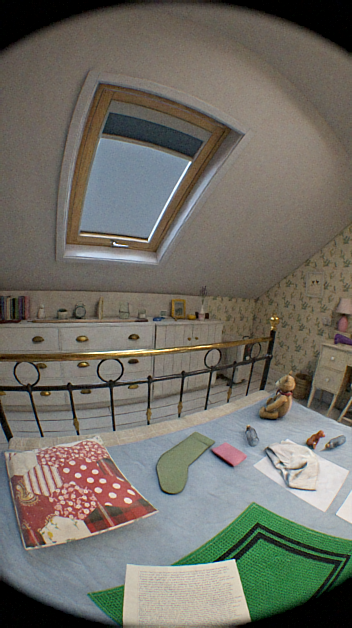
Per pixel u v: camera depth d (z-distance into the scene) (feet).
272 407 2.253
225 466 1.561
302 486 1.084
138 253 5.137
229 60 0.945
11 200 2.375
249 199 3.764
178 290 6.886
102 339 5.018
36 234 3.310
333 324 5.674
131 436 2.008
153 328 5.661
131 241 4.853
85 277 5.084
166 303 6.937
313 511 0.764
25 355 1.545
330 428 1.870
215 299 7.927
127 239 4.778
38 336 4.194
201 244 4.957
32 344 4.141
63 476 0.984
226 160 2.783
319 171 2.927
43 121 1.411
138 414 5.293
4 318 4.156
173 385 6.314
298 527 0.656
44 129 1.544
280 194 3.652
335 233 5.169
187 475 1.429
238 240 5.045
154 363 5.874
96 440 1.617
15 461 0.973
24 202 2.551
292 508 0.887
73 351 4.683
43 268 4.265
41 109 1.206
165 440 1.960
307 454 1.492
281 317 7.817
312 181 3.232
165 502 1.128
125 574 0.388
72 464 1.139
